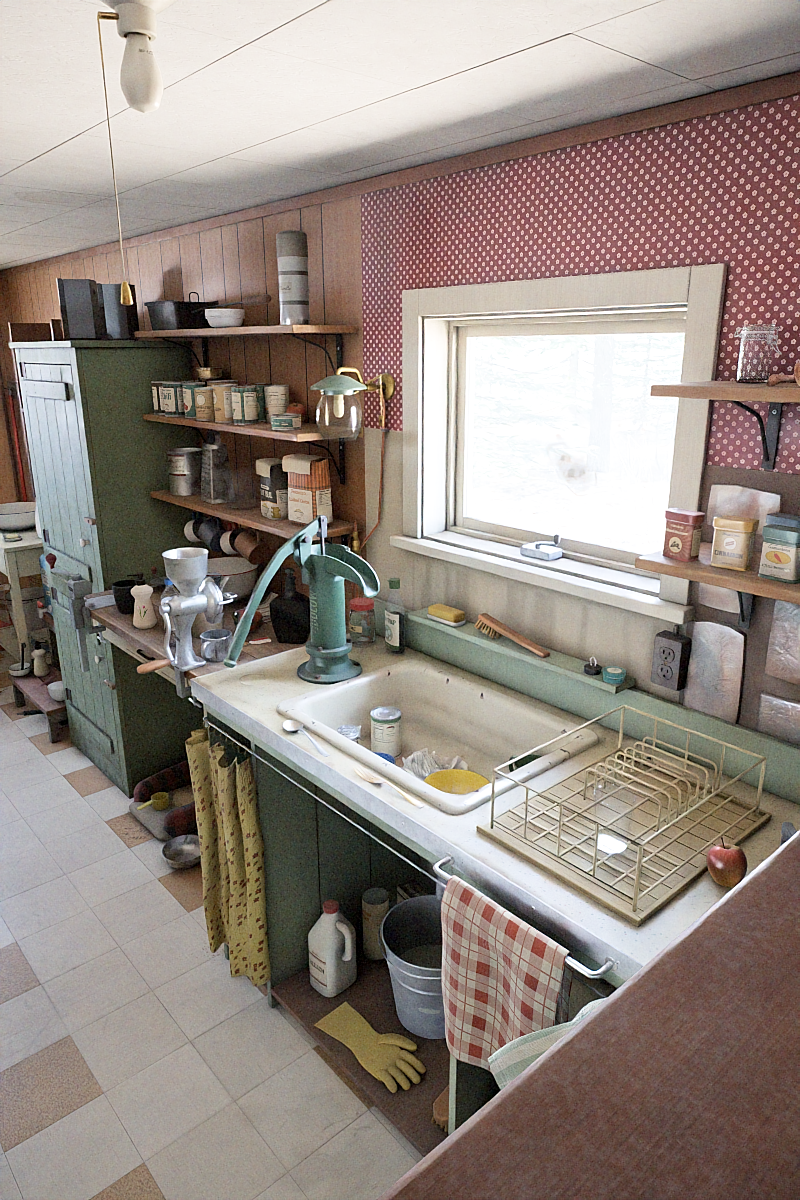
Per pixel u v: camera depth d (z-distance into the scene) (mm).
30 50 1157
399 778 1569
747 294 1398
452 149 1755
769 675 1504
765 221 1351
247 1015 2153
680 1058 156
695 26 1087
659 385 1325
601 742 1729
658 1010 167
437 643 2180
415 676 2116
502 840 1370
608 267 1591
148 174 1985
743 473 1464
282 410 2444
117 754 3190
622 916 1198
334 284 2243
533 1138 140
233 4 1008
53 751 3574
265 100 1399
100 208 2462
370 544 2360
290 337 2454
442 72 1262
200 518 2878
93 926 2489
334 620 2031
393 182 1974
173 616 2163
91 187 2143
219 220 2600
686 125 1419
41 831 2981
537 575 1829
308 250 2301
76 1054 2038
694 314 1462
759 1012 166
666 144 1453
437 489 2166
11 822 3040
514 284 1755
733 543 1335
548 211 1669
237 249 2576
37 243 3270
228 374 2775
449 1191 131
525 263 1739
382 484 2262
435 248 1929
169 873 2738
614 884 1234
